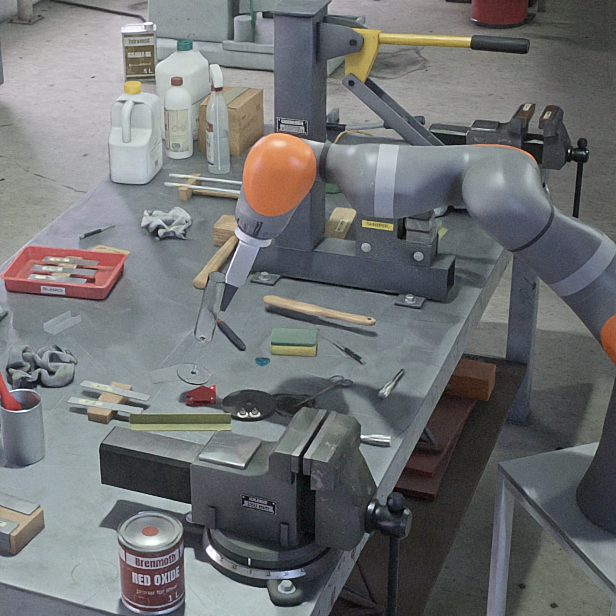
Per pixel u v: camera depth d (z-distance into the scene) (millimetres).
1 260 5594
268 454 2464
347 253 3354
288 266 3429
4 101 7254
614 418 2720
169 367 3105
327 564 2453
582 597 3620
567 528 2753
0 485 2750
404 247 3272
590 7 8046
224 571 2463
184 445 2549
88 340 3239
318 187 3347
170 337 3227
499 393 4104
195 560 2507
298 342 3105
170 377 3067
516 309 4191
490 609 3110
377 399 2940
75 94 7282
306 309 3232
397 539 2402
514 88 6955
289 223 3362
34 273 3555
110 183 4045
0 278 3549
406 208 2609
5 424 2780
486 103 6796
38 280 3436
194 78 4207
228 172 4063
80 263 3533
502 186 2507
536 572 3718
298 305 3249
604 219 5581
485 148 2622
